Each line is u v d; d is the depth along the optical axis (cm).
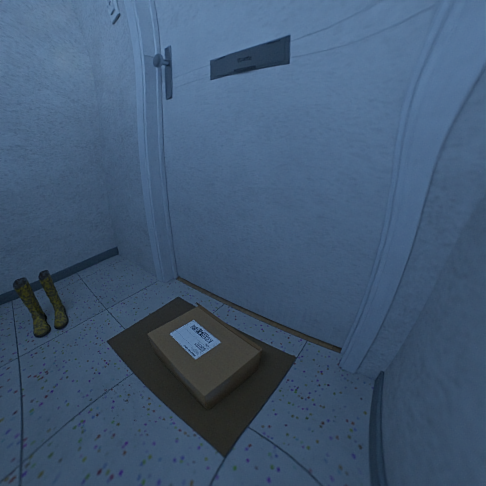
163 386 58.1
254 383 60.1
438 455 25.0
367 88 40.0
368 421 45.8
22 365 60.1
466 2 26.0
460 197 32.0
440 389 27.1
